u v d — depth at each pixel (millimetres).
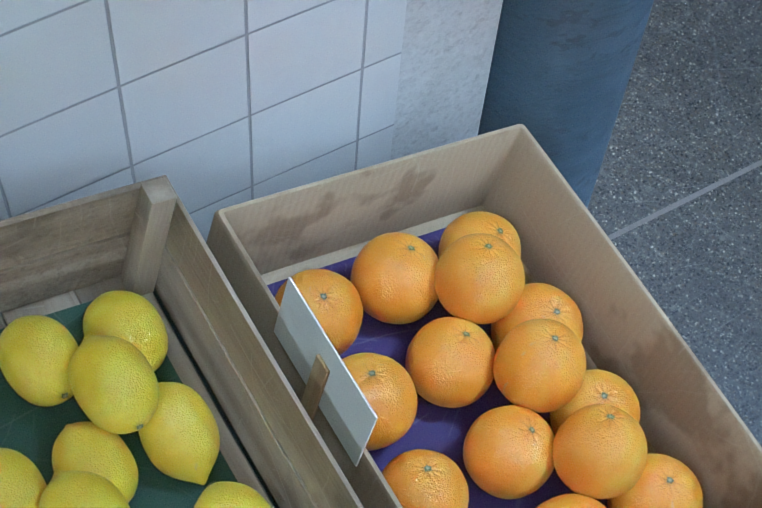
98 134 1023
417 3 1110
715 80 2172
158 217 999
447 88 1239
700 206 2050
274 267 1192
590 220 1180
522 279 1145
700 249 2012
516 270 1136
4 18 874
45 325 976
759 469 1082
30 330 970
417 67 1186
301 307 981
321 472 918
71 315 1047
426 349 1118
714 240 2021
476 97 1278
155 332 999
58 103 971
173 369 1043
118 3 921
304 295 1109
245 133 1124
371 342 1180
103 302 1007
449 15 1147
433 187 1226
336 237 1207
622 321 1178
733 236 2026
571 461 1061
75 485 878
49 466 968
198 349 1037
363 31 1095
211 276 980
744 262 2005
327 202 1150
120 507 879
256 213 1106
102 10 918
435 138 1300
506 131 1217
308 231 1173
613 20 1211
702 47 2205
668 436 1167
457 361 1110
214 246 1098
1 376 1000
